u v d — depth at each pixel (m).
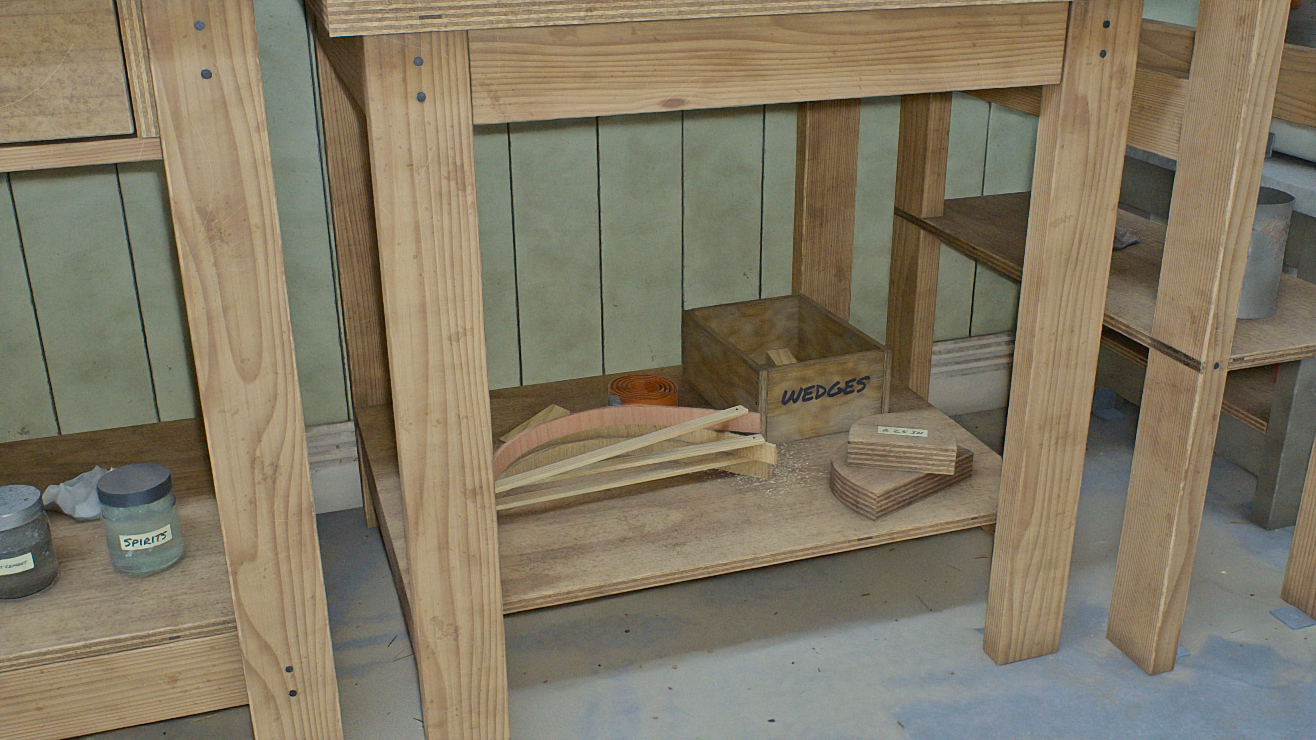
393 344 1.173
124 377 1.810
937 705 1.501
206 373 1.157
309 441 1.913
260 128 1.095
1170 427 1.454
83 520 1.484
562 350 2.012
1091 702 1.503
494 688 1.346
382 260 1.149
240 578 1.241
